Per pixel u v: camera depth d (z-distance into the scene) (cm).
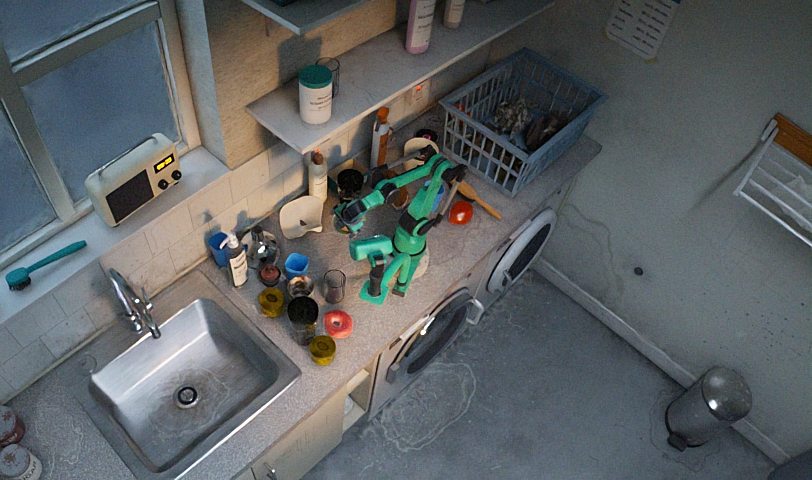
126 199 151.0
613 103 215.3
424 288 187.3
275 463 186.8
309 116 154.1
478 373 271.5
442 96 239.2
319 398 164.9
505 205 209.0
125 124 152.9
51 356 162.5
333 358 170.3
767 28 155.6
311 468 243.0
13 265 147.6
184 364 186.9
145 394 180.2
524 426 257.4
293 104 160.6
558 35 215.2
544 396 266.0
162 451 170.3
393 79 169.0
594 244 265.7
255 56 150.2
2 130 125.6
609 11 193.3
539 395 266.2
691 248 225.6
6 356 148.2
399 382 247.8
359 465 244.8
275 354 171.6
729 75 174.1
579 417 260.6
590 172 243.6
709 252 219.8
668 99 196.7
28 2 110.9
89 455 151.3
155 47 143.8
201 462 152.6
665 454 251.0
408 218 172.8
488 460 248.1
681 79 188.3
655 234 235.9
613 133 223.4
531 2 200.7
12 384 156.5
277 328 176.8
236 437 157.1
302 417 161.9
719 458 250.0
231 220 188.1
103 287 162.0
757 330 221.0
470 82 209.6
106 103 143.7
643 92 202.7
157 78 150.9
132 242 159.7
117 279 141.4
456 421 257.7
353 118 158.5
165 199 162.5
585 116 203.1
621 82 207.2
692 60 181.1
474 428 256.2
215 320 189.5
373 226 200.4
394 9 179.5
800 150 167.3
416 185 212.1
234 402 180.6
